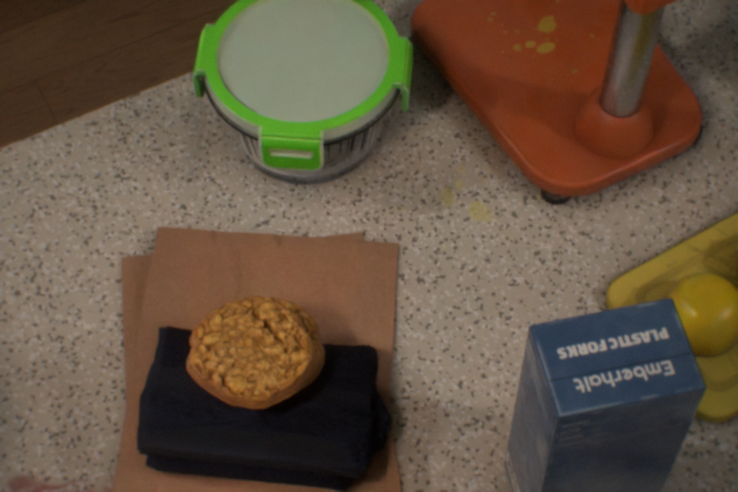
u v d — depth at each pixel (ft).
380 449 3.123
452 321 3.316
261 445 2.964
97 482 3.100
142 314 3.292
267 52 3.411
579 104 3.565
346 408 3.037
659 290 3.313
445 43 3.677
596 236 3.443
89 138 3.614
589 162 3.467
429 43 3.683
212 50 3.392
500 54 3.656
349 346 3.171
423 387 3.222
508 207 3.491
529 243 3.433
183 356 3.094
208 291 3.332
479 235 3.446
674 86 3.595
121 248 3.431
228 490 3.064
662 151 3.495
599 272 3.387
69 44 7.726
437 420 3.177
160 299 3.317
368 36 3.437
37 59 7.669
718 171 3.547
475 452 3.134
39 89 7.564
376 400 3.104
